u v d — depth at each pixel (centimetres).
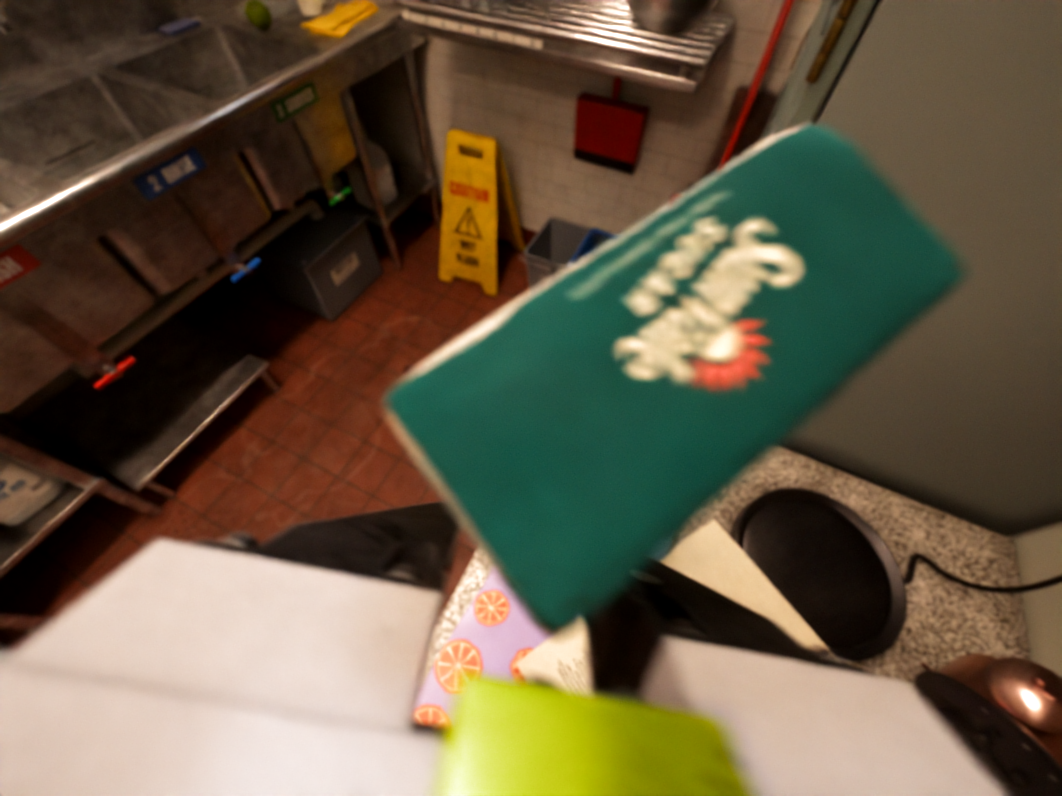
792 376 6.2
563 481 5.6
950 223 33.4
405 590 6.5
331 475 149.9
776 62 122.9
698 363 6.1
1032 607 47.1
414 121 192.6
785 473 56.6
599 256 6.4
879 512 53.9
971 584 47.7
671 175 159.8
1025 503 50.1
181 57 135.5
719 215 6.7
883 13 26.9
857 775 5.5
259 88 113.5
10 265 85.7
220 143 111.8
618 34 109.4
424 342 183.4
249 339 182.9
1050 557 47.4
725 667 6.6
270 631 5.4
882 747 5.9
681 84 106.5
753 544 49.9
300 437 157.8
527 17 112.1
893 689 6.9
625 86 144.6
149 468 133.5
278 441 156.8
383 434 159.0
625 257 6.4
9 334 90.4
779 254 6.6
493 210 174.0
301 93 126.0
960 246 34.2
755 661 6.8
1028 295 34.6
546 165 179.7
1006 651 45.7
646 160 159.8
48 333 95.1
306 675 5.0
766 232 6.7
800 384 6.2
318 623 5.7
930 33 26.7
